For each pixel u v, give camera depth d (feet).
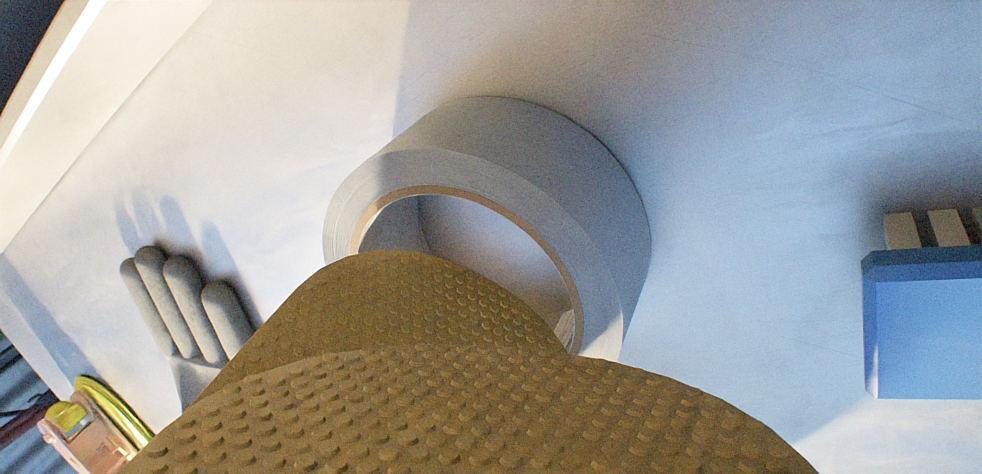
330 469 0.256
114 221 1.177
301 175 0.889
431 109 0.741
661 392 0.355
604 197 0.618
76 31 0.591
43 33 0.862
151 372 1.471
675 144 0.640
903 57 0.509
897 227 0.559
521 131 0.623
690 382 0.796
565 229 0.571
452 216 0.814
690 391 0.352
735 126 0.605
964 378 0.512
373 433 0.288
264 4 0.758
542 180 0.572
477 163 0.573
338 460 0.262
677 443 0.295
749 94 0.583
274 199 0.941
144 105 0.956
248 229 1.006
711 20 0.562
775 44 0.550
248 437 0.276
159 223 1.111
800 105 0.568
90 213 1.204
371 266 0.646
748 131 0.602
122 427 1.784
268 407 0.312
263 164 0.911
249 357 0.521
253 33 0.790
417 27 0.691
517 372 0.370
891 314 0.513
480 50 0.675
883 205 0.582
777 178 0.614
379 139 0.797
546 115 0.663
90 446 1.652
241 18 0.785
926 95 0.516
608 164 0.657
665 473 0.268
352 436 0.284
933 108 0.518
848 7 0.508
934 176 0.547
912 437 0.700
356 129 0.803
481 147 0.585
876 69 0.523
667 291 0.739
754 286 0.687
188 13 0.761
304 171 0.883
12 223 1.248
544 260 0.790
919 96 0.519
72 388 1.810
